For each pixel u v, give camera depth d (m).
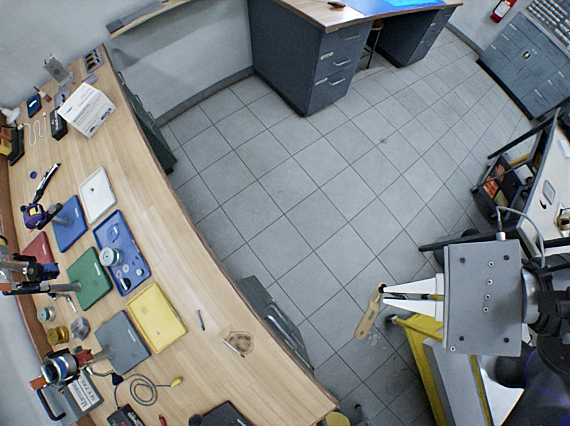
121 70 0.898
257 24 1.132
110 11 0.616
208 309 0.459
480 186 1.368
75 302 0.419
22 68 0.504
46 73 0.601
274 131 1.510
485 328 0.178
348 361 1.143
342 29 0.872
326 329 1.191
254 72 1.646
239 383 0.417
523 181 1.647
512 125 1.866
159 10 0.681
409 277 1.307
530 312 0.145
